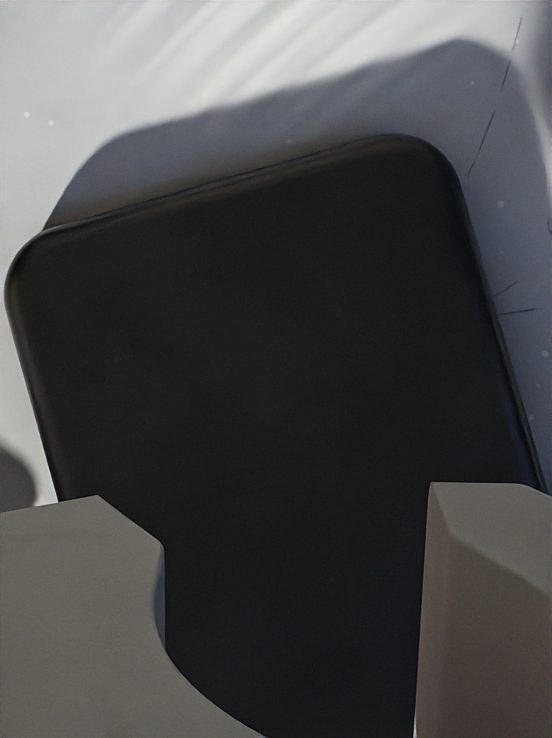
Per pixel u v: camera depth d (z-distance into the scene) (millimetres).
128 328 288
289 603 286
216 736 147
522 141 300
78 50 302
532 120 300
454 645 194
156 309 288
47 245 289
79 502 206
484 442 286
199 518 287
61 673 156
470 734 194
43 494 300
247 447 287
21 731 147
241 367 287
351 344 287
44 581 178
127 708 150
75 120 302
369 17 301
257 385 287
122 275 289
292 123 301
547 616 173
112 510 202
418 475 286
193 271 288
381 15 301
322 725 285
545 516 199
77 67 302
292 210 288
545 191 299
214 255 288
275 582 286
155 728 148
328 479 286
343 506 286
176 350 288
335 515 286
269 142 301
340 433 287
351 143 291
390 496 286
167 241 288
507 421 286
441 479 286
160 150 301
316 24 301
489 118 300
